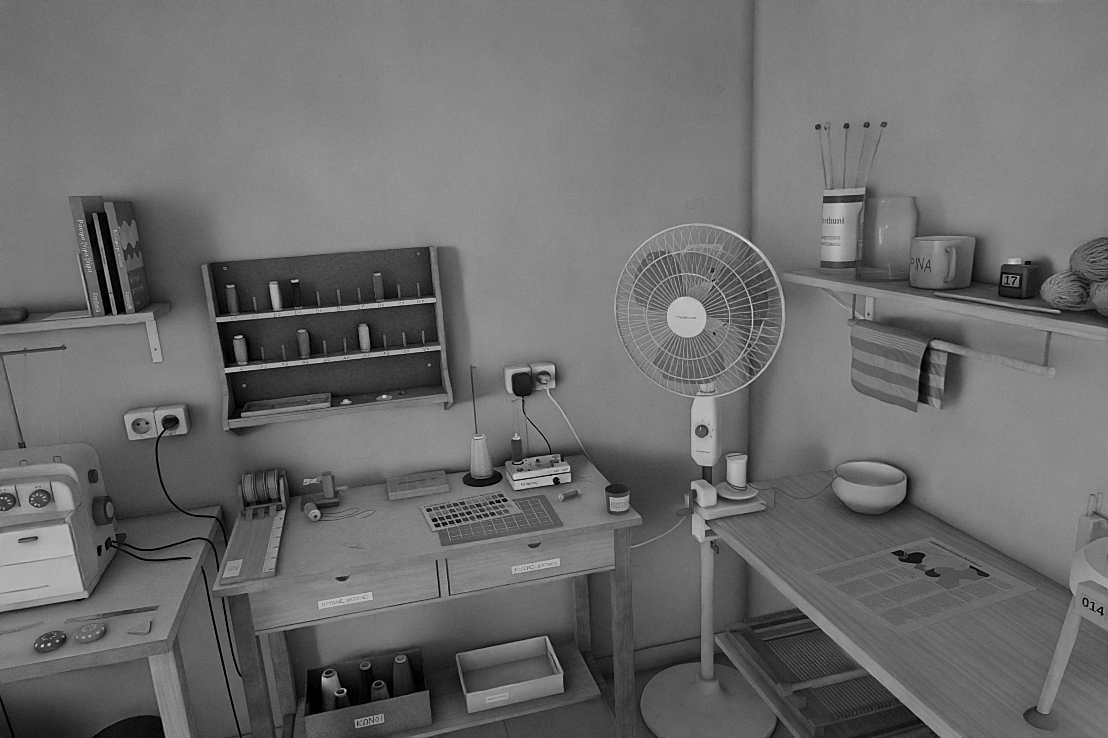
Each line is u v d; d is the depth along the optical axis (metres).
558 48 1.818
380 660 1.998
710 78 1.931
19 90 1.560
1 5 1.520
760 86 1.931
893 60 1.465
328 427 1.887
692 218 2.007
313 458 1.896
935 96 1.373
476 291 1.904
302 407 1.747
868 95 1.545
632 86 1.885
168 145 1.653
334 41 1.690
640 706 2.128
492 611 2.127
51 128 1.590
